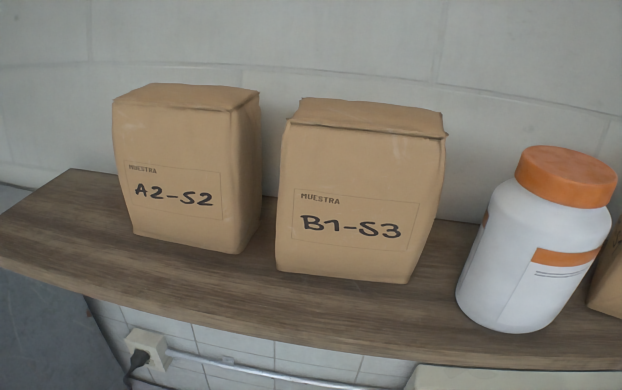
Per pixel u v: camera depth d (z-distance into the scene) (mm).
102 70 497
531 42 386
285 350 734
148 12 443
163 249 422
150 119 356
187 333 767
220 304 356
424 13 395
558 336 326
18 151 606
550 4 358
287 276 398
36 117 560
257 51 451
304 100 360
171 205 396
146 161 373
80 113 540
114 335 845
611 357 295
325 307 362
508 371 603
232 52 457
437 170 321
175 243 433
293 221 366
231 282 385
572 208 268
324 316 352
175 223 410
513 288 304
